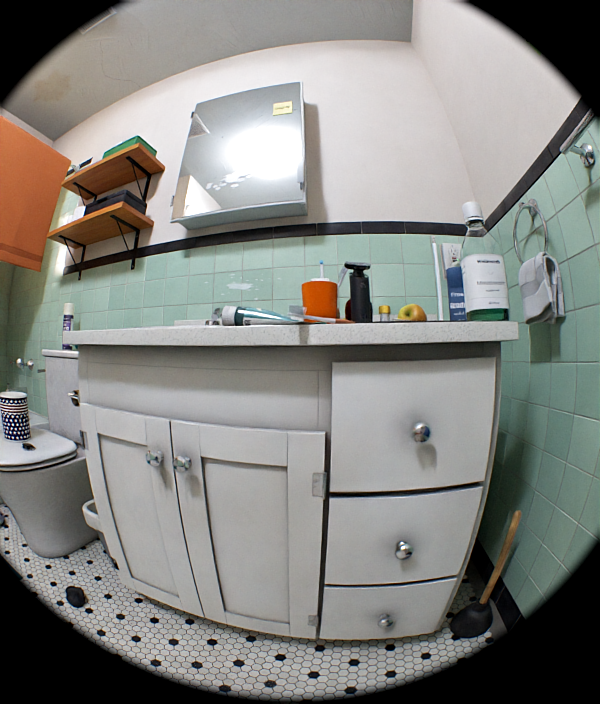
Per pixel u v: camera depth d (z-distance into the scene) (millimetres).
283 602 446
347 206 1016
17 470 529
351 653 408
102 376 575
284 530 463
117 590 560
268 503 473
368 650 410
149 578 509
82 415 560
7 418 641
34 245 1133
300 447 464
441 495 410
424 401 433
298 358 496
